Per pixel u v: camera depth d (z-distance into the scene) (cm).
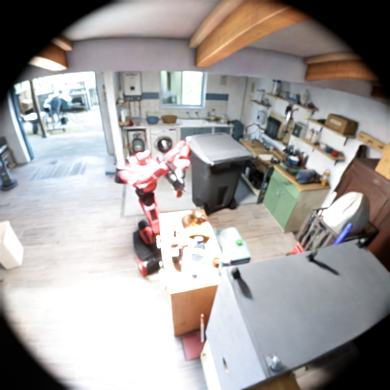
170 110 458.2
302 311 64.8
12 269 221.4
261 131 426.0
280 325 60.9
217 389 113.6
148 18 60.7
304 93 273.7
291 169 281.7
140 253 241.7
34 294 201.6
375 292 70.1
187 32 76.6
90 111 851.8
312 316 63.3
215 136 303.7
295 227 306.1
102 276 230.9
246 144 380.6
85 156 481.1
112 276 232.2
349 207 109.4
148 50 86.3
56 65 71.0
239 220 327.3
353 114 216.5
